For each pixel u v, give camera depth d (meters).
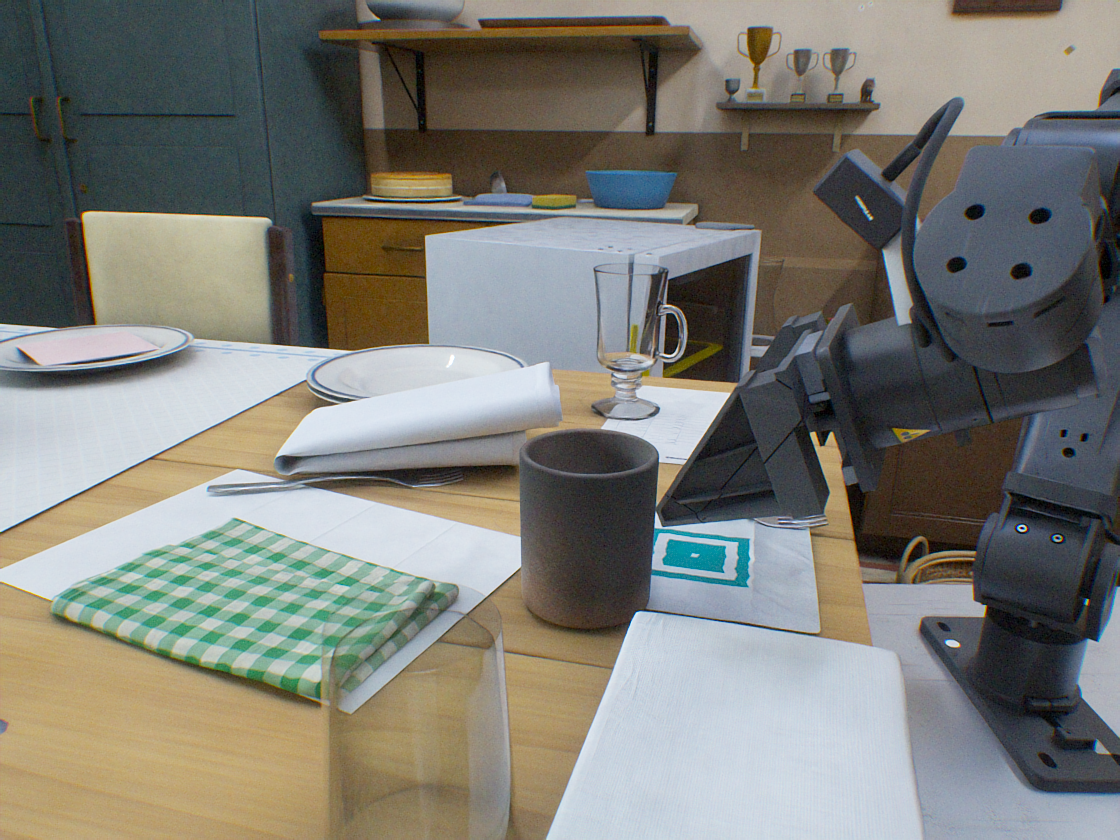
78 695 0.432
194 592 0.511
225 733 0.406
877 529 2.129
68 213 2.269
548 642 0.483
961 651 0.657
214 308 1.181
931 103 2.179
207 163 2.134
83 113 2.176
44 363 0.965
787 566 0.569
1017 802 0.521
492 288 1.448
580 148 2.428
